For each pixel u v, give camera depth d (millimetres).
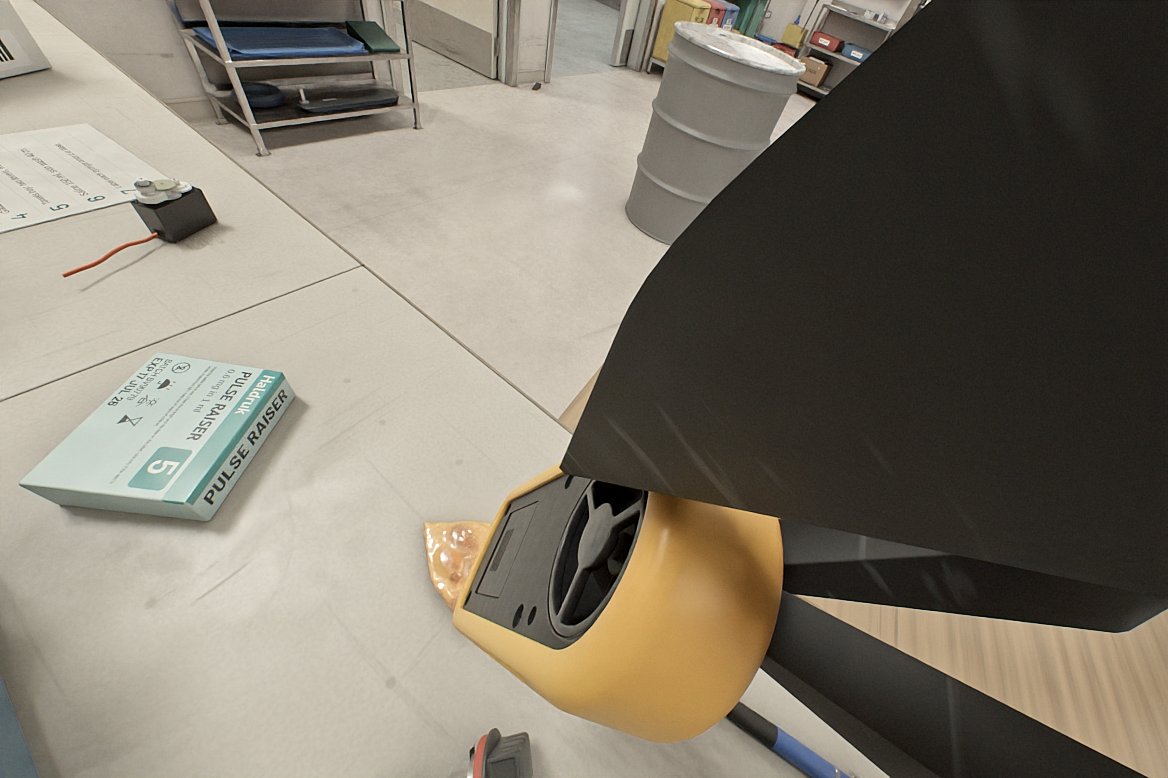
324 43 2023
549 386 1459
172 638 181
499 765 157
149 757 158
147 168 373
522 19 3083
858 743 50
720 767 194
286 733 170
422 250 1782
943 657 310
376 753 172
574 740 189
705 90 1751
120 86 452
